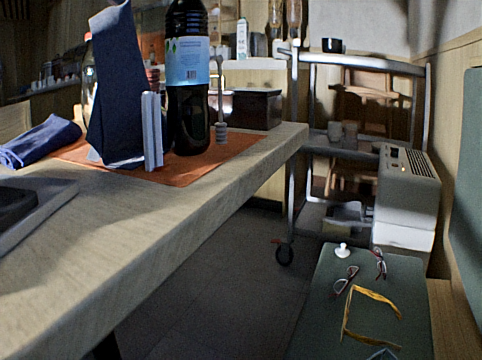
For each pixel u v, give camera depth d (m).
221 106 0.447
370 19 2.076
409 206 0.765
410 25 1.842
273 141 0.484
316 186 2.598
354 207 1.691
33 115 3.477
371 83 2.059
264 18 2.464
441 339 0.483
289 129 0.578
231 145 0.455
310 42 2.346
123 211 0.249
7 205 0.185
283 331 1.139
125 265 0.178
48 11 3.949
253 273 1.502
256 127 0.566
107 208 0.253
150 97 0.327
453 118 0.830
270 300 1.314
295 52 1.265
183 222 0.236
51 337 0.114
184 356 1.013
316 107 2.453
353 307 0.559
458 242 0.521
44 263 0.165
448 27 0.822
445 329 0.505
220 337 1.113
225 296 1.341
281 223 1.990
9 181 0.272
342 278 0.650
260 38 2.208
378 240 0.832
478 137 0.438
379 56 2.111
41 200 0.227
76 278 0.158
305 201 1.813
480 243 0.386
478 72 0.434
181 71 0.362
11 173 0.347
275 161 0.441
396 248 0.808
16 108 0.948
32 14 4.267
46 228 0.209
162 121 0.405
